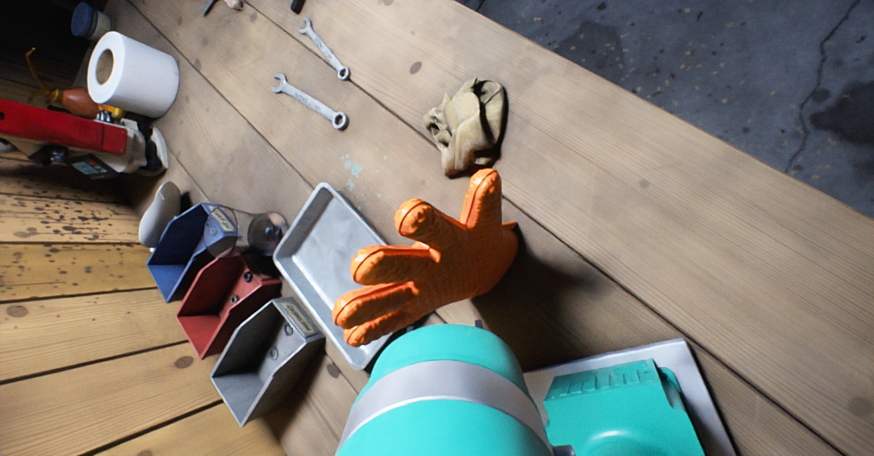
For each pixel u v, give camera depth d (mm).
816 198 343
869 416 317
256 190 686
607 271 415
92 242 732
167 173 820
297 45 668
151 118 868
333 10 635
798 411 337
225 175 730
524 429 109
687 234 385
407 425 102
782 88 1031
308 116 642
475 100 463
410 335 178
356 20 610
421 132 539
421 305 321
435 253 293
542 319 442
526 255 456
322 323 546
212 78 774
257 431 613
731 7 1098
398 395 116
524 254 458
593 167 430
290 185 647
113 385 542
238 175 712
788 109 1021
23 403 465
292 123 658
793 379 340
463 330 175
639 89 1190
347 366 563
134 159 763
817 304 337
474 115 457
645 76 1185
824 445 328
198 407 588
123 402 532
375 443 100
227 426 591
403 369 129
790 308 345
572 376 395
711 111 1100
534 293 449
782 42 1039
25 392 476
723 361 365
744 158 369
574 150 441
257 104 704
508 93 484
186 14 838
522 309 453
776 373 345
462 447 93
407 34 563
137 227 838
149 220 658
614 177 420
